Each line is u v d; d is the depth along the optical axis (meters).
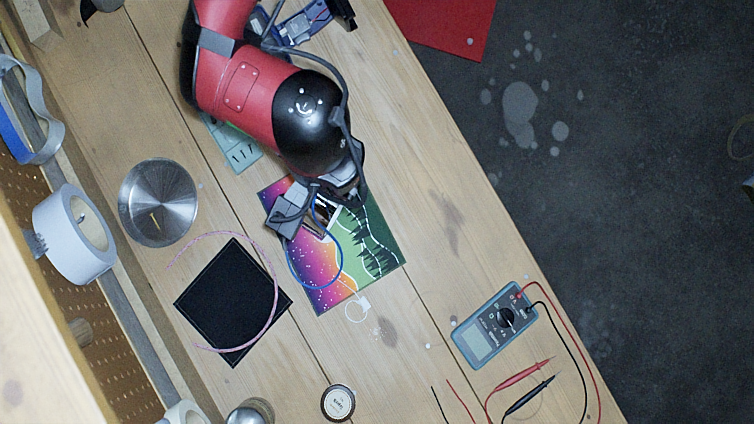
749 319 2.179
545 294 1.286
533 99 2.232
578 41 2.247
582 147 2.220
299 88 0.742
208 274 1.292
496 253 1.296
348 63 1.323
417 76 1.321
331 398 1.241
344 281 1.290
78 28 1.328
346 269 1.292
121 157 1.309
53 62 1.323
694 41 2.248
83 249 0.865
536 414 1.273
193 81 0.758
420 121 1.314
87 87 1.319
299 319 1.287
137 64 1.323
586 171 2.215
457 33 2.232
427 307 1.288
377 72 1.321
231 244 1.296
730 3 2.258
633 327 2.177
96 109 1.316
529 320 1.259
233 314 1.286
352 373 1.279
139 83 1.320
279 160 1.309
